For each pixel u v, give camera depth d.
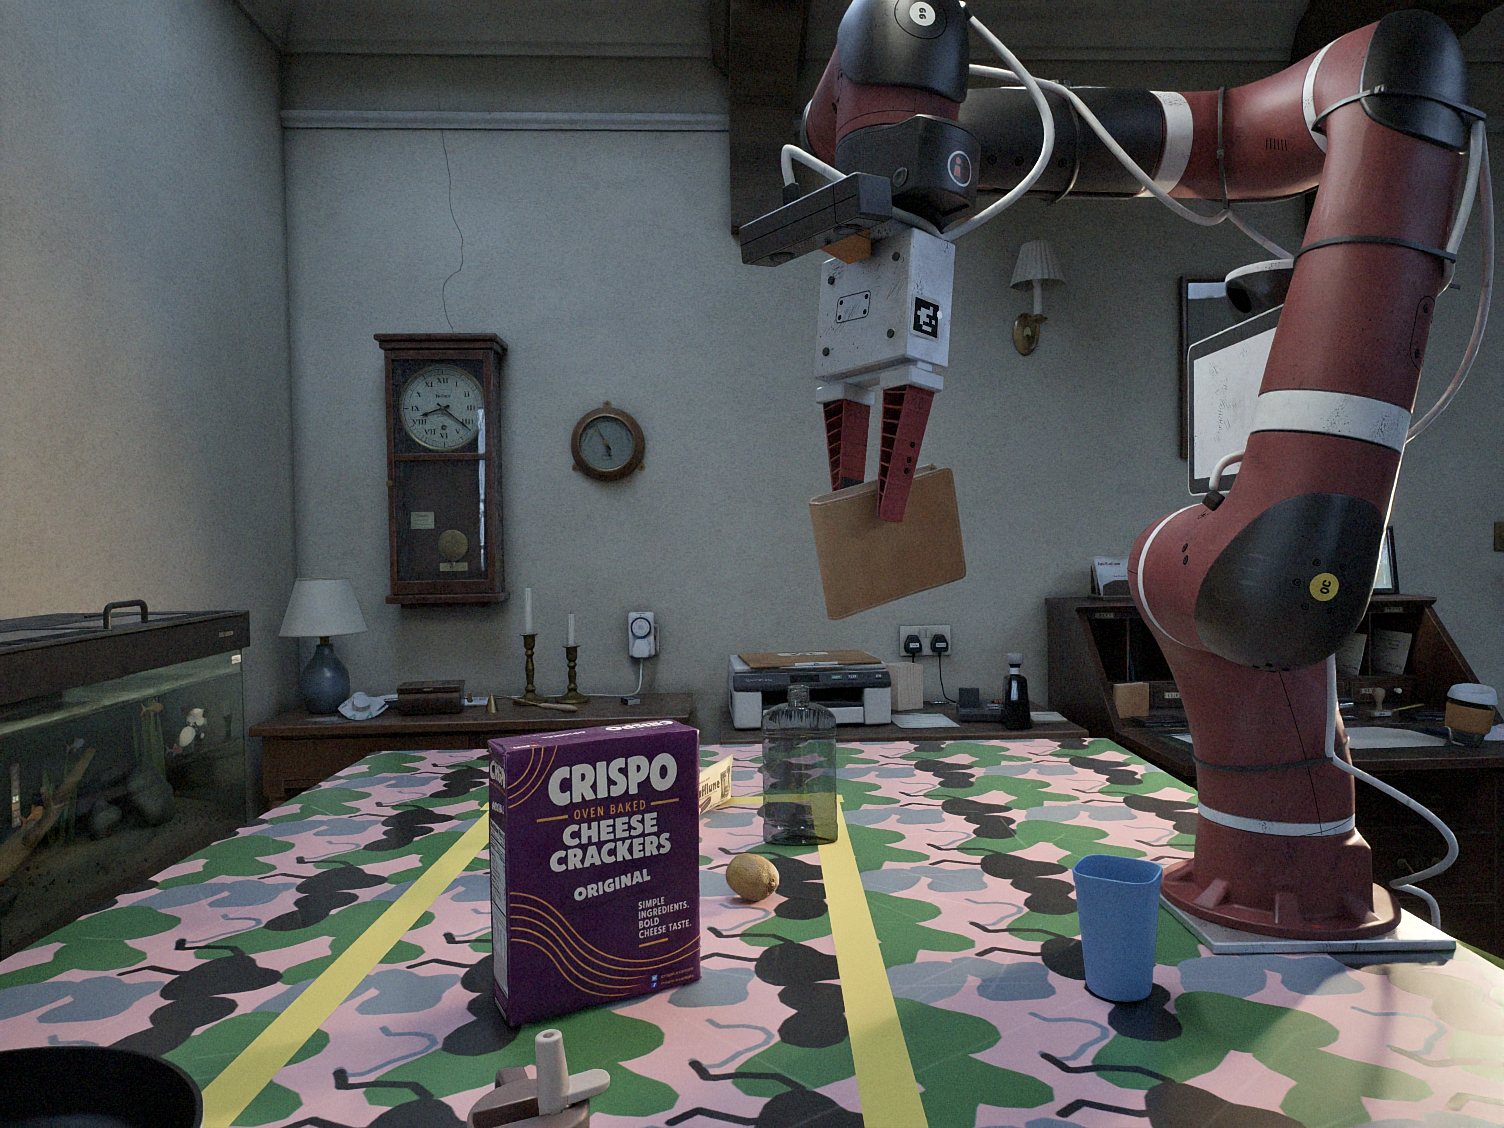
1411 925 0.935
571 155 2.867
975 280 2.937
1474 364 3.022
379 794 1.518
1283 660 0.787
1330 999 0.814
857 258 0.712
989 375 2.946
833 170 0.687
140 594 2.083
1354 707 2.724
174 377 2.229
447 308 2.859
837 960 0.900
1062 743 1.802
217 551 2.405
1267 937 0.912
